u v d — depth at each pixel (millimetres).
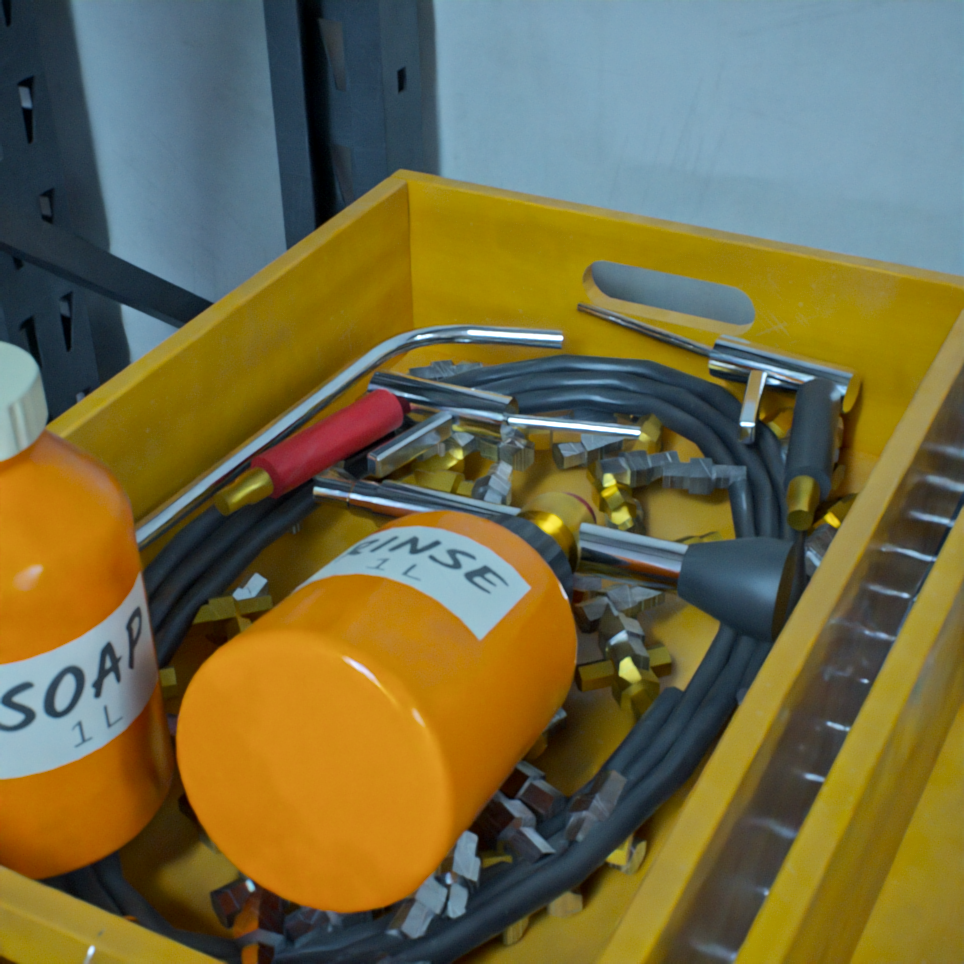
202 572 697
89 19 1054
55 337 1101
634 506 743
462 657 482
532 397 813
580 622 667
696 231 801
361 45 879
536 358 831
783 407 826
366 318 859
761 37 843
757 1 834
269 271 773
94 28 1056
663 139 900
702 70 868
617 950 431
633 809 567
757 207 894
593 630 662
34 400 480
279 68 913
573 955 557
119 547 501
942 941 559
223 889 540
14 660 484
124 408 686
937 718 598
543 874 541
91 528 492
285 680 463
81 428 663
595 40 889
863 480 797
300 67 906
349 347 850
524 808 569
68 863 534
